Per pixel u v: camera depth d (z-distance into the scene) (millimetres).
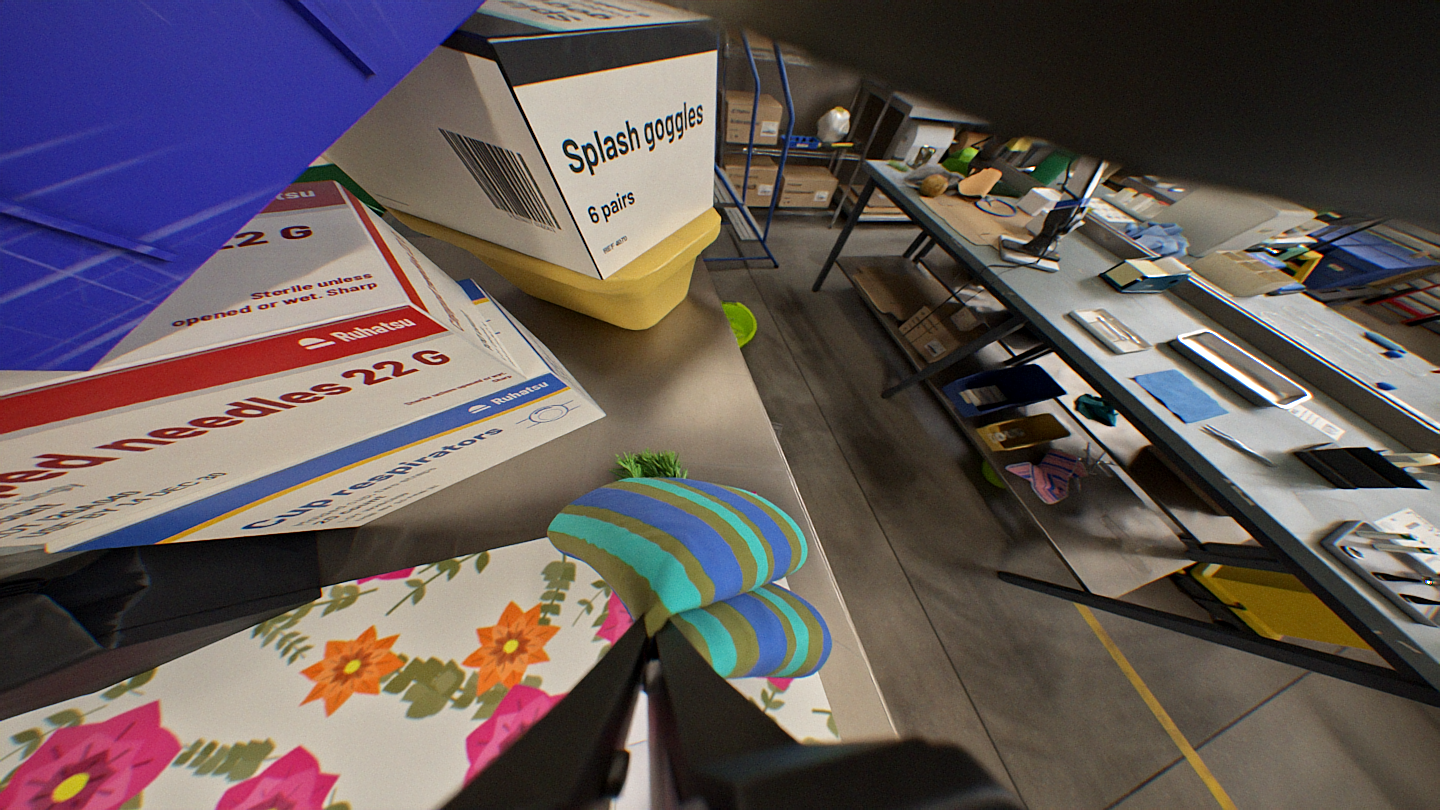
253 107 83
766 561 145
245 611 168
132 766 156
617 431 290
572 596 217
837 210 2355
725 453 292
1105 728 986
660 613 79
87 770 154
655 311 333
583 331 350
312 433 138
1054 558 1266
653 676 60
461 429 191
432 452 195
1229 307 884
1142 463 1244
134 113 71
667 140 204
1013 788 885
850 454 1406
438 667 190
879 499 1307
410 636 195
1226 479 591
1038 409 1333
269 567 186
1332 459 612
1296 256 2478
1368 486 585
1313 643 1215
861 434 1473
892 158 2544
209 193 84
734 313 1698
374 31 93
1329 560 519
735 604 131
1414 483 543
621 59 149
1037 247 930
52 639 124
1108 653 1103
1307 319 995
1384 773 1016
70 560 141
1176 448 643
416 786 164
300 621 193
